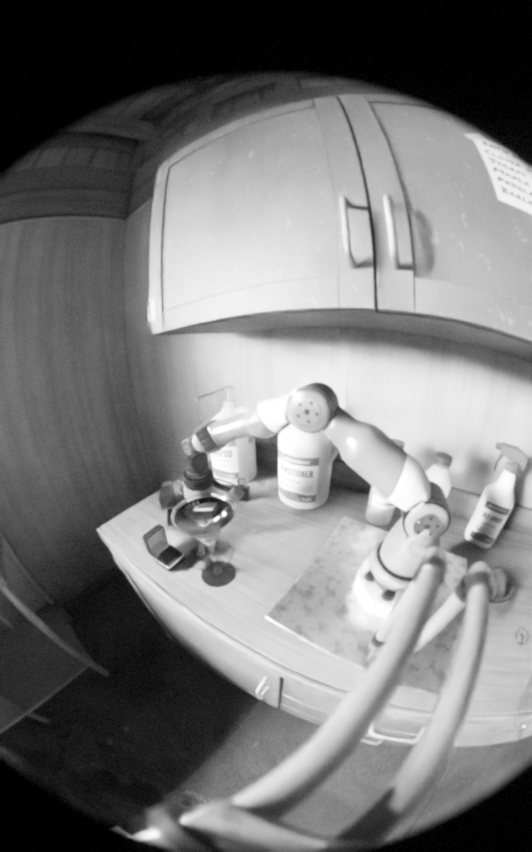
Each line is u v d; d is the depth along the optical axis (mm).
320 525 623
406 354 532
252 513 677
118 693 682
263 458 914
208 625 375
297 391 300
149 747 455
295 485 653
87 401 1036
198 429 408
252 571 494
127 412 1277
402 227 192
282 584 462
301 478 637
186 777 346
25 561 799
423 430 589
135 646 960
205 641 511
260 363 774
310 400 293
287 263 312
